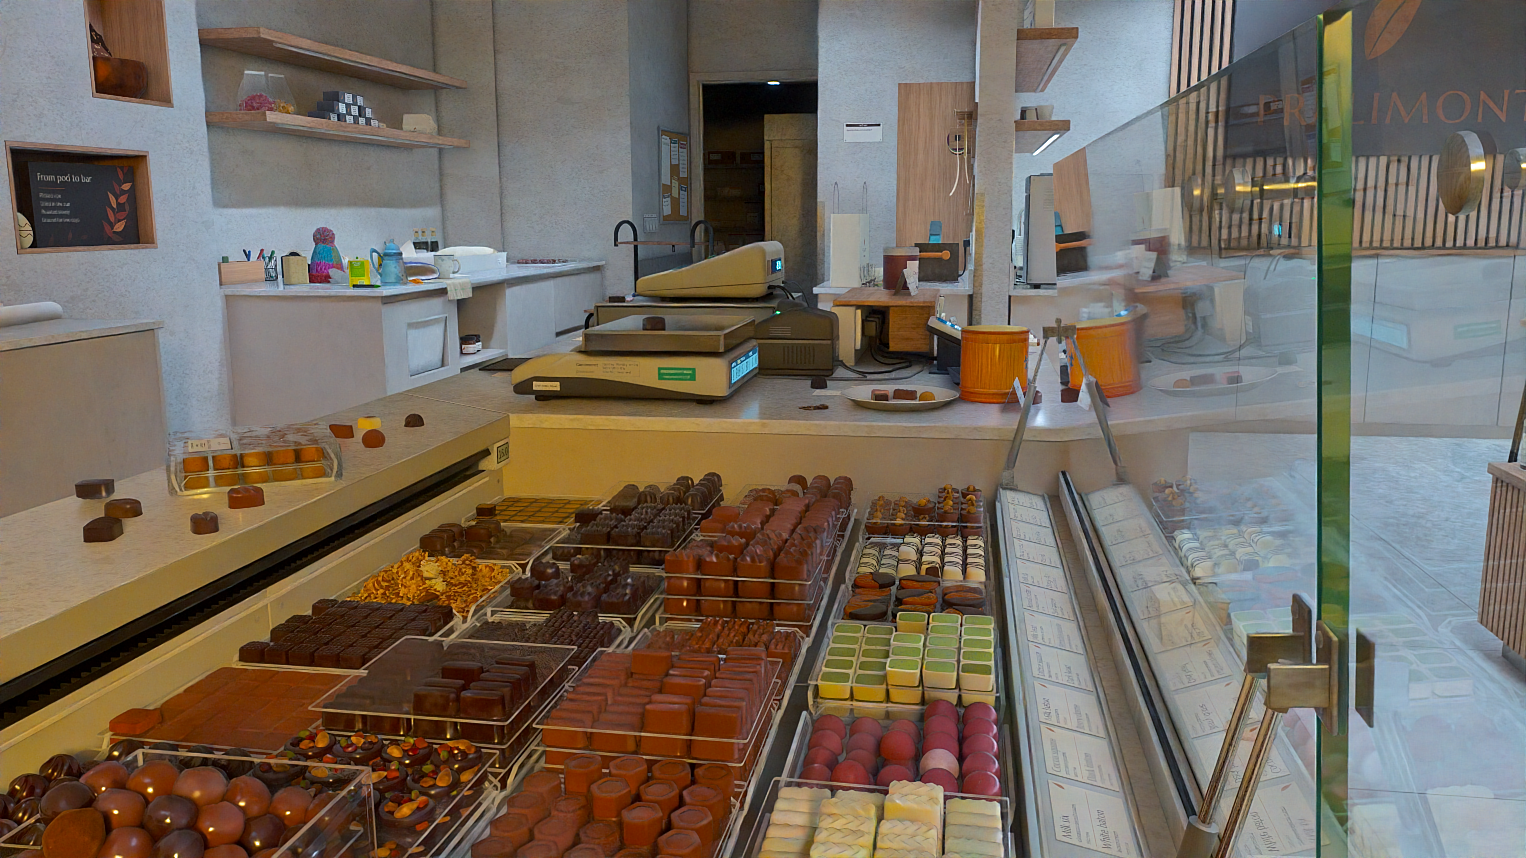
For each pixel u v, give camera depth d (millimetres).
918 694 1046
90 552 1089
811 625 1285
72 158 3907
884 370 2320
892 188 6530
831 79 6484
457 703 930
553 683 1031
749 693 924
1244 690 457
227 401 4389
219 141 4881
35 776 878
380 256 4515
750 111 15145
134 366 3004
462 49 6784
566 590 1323
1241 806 431
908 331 2389
